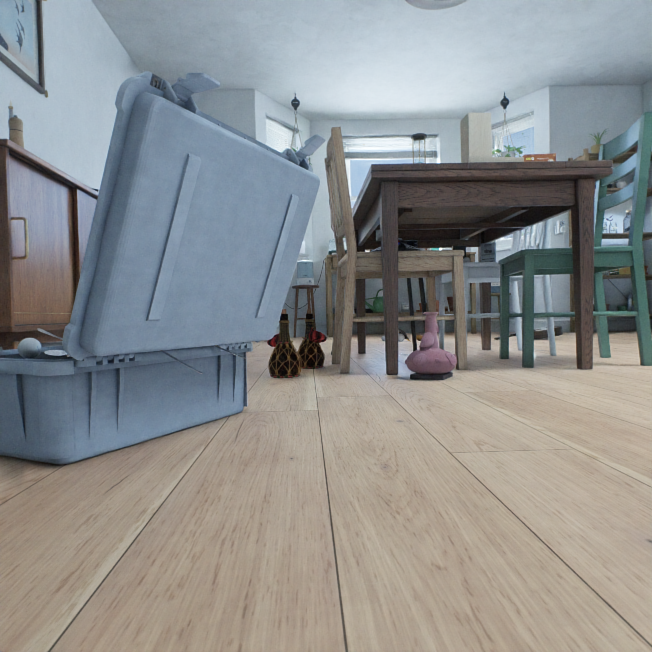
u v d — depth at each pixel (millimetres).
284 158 1028
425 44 4159
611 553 468
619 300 5039
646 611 378
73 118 3171
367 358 2590
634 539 495
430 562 459
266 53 4243
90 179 3402
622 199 2120
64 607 401
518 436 912
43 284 1925
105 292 730
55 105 2943
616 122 5006
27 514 596
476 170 1814
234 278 964
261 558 474
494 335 4733
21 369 797
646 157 1947
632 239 1961
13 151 1698
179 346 898
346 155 5796
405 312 5237
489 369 1973
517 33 4026
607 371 1825
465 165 1813
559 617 373
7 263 1656
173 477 722
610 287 5034
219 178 835
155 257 776
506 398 1311
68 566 467
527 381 1615
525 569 443
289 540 511
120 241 716
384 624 369
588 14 3789
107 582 437
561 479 675
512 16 3792
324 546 496
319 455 818
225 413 1138
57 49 2983
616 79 4875
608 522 536
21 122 1909
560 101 4986
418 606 391
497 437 908
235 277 966
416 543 498
